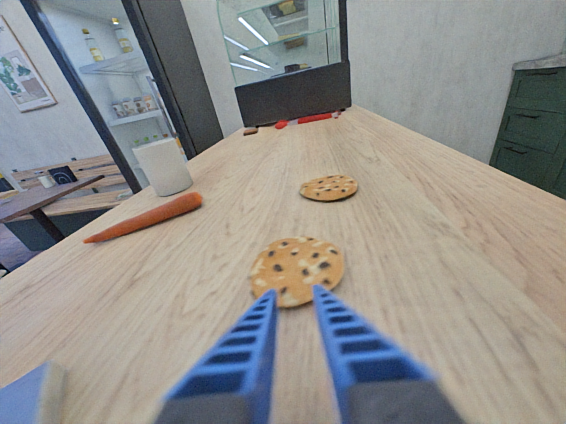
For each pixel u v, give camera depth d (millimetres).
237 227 281
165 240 288
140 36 1127
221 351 68
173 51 1349
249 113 1064
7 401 126
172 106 1289
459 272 161
